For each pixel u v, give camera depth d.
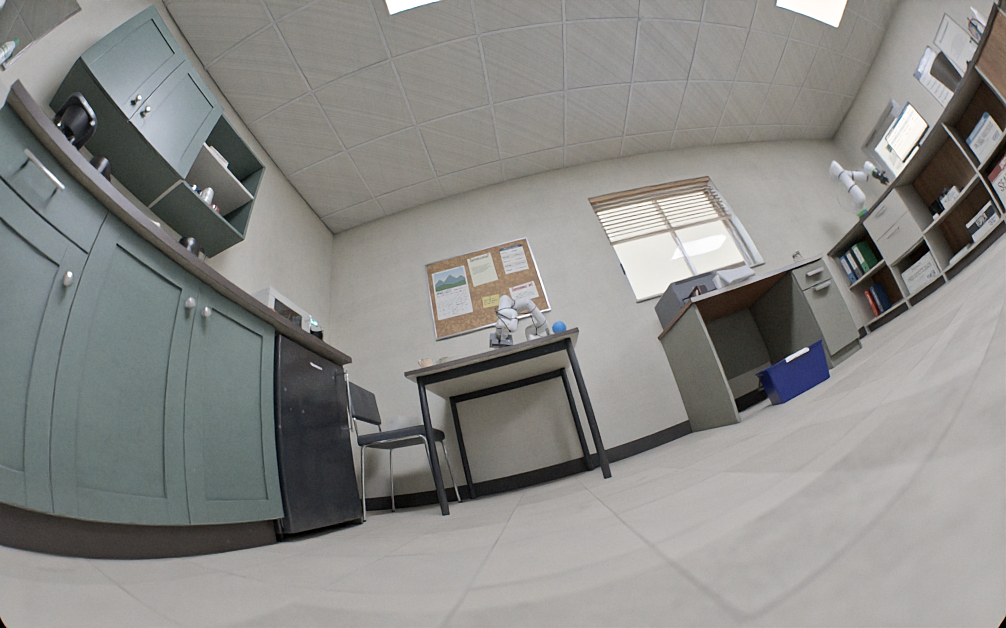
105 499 0.286
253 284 1.804
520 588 0.393
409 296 2.741
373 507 2.061
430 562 0.614
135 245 0.557
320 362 1.489
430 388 1.957
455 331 2.547
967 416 0.108
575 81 2.266
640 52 2.052
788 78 2.200
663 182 2.930
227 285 0.925
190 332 0.748
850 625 0.061
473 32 1.770
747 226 2.622
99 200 0.415
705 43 1.948
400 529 1.132
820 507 0.245
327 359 1.643
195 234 1.241
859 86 2.082
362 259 2.976
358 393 1.909
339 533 1.108
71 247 0.327
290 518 0.907
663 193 3.018
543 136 2.737
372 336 2.633
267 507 0.833
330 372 1.556
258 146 1.994
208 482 0.645
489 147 2.734
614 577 0.347
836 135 2.925
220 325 0.903
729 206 2.744
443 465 2.156
